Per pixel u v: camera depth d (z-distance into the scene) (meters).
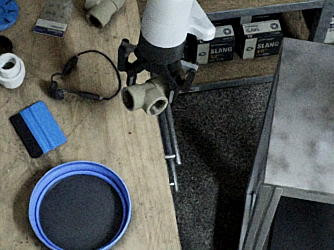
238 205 2.517
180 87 1.460
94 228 1.497
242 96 2.688
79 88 1.632
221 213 2.504
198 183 2.547
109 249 1.485
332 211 2.245
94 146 1.576
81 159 1.563
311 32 2.461
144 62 1.418
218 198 2.526
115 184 1.529
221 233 2.476
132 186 1.541
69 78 1.642
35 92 1.626
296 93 1.680
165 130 1.846
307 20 2.683
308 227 2.223
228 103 2.675
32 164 1.556
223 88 2.700
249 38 2.509
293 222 2.229
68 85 1.635
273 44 2.561
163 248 1.488
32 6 1.719
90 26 1.698
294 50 1.726
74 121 1.599
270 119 1.979
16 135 1.583
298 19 2.684
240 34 2.574
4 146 1.572
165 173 1.554
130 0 1.730
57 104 1.615
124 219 1.497
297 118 1.654
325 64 1.713
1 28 1.686
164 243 1.492
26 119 1.593
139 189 1.539
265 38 2.523
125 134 1.589
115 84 1.638
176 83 1.453
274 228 2.220
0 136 1.581
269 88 2.704
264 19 2.582
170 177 1.957
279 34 2.518
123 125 1.598
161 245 1.490
